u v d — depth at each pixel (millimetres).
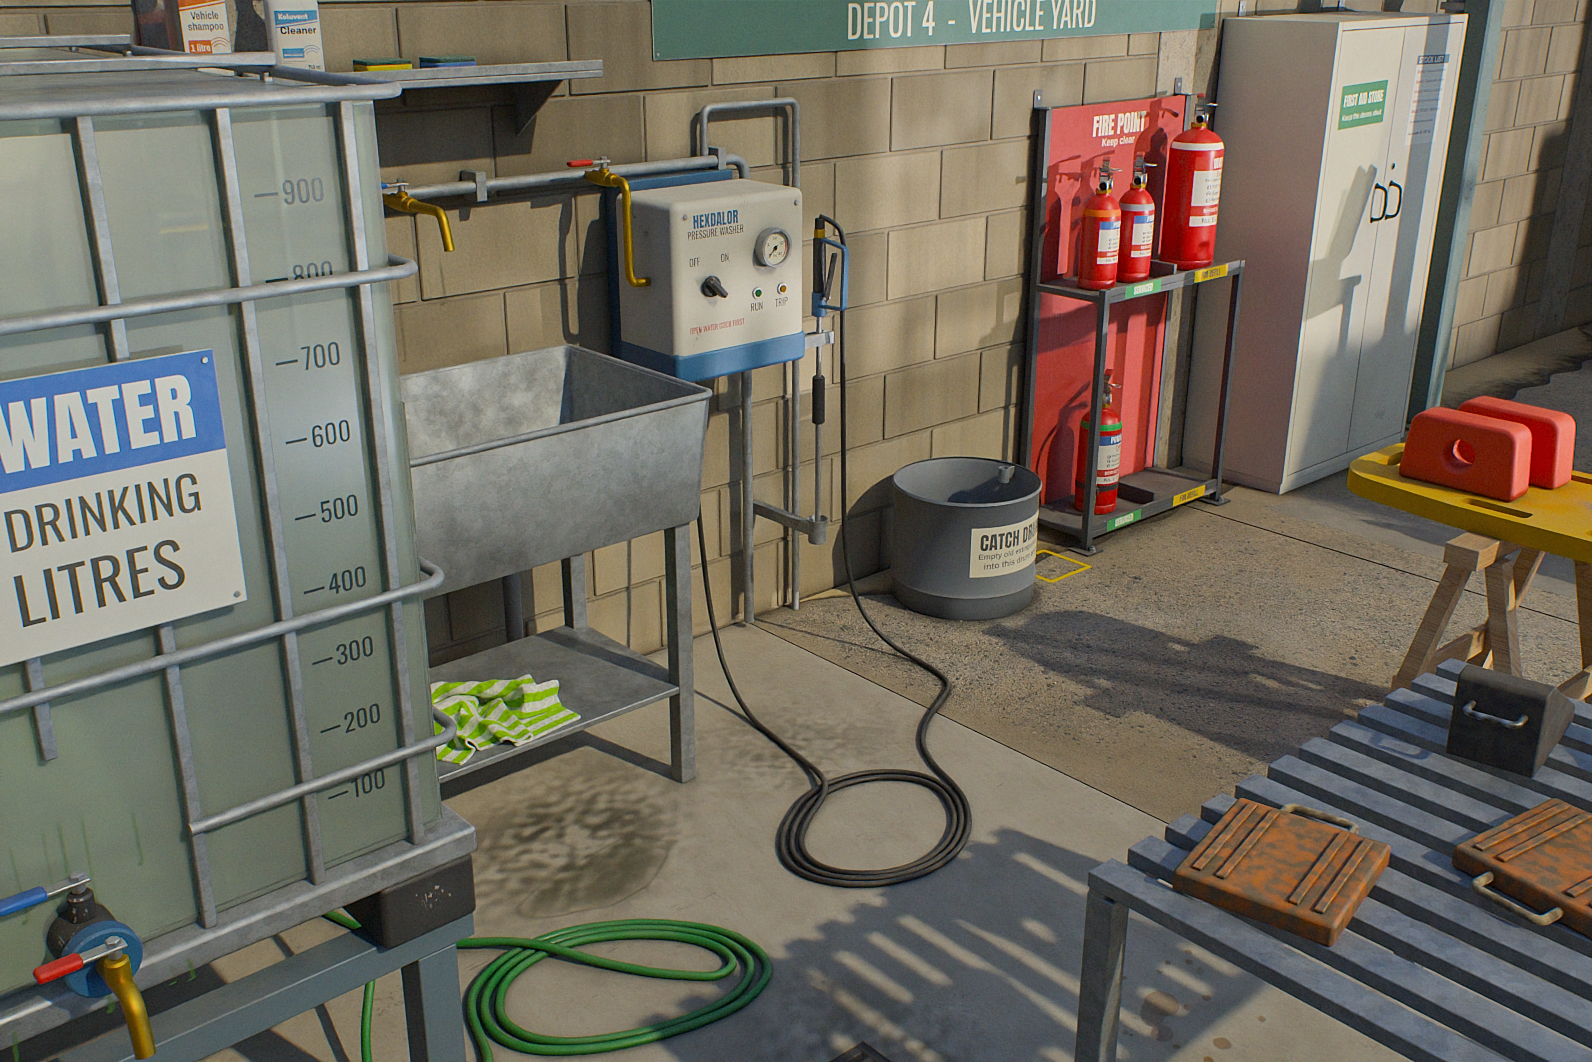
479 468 2761
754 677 3864
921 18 4028
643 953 2807
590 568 3791
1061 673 3892
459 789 3349
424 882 2078
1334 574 4514
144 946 1855
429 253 3265
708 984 2724
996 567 4146
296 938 2849
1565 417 3249
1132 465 5167
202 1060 2541
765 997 2691
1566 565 4586
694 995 2696
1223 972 2764
